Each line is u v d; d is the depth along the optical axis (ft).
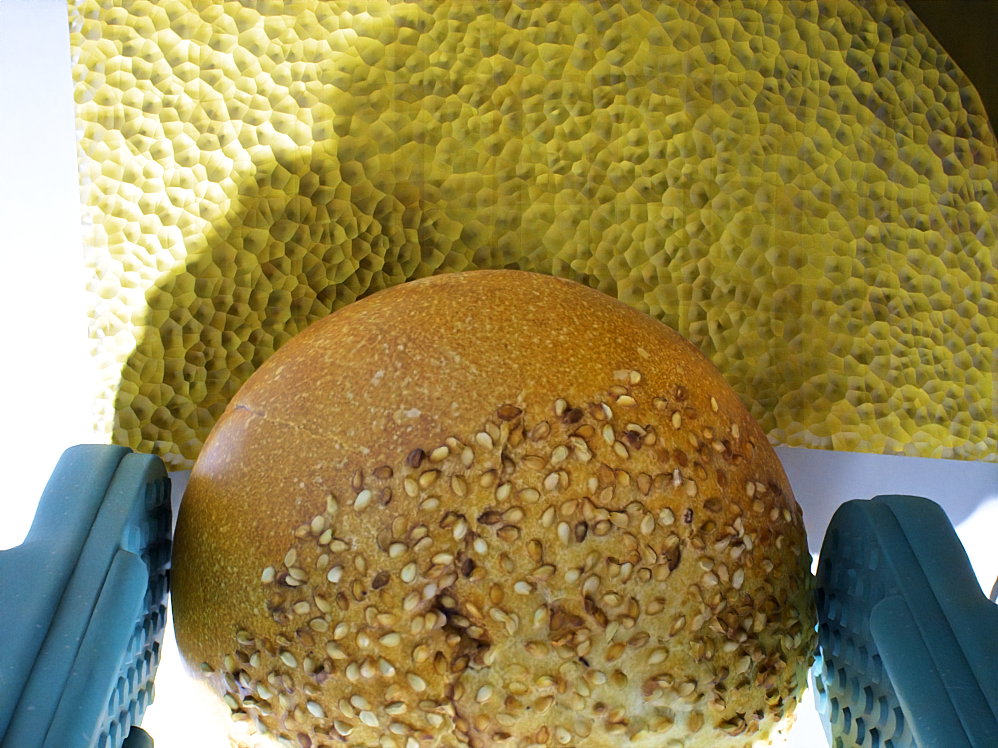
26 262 0.537
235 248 0.537
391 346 0.477
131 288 0.536
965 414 0.595
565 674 0.461
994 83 0.436
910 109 0.569
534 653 0.457
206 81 0.526
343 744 0.472
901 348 0.585
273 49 0.529
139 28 0.518
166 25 0.520
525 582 0.454
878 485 0.601
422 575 0.453
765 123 0.562
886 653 0.441
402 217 0.548
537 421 0.461
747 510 0.486
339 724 0.467
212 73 0.526
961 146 0.574
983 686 0.413
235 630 0.477
